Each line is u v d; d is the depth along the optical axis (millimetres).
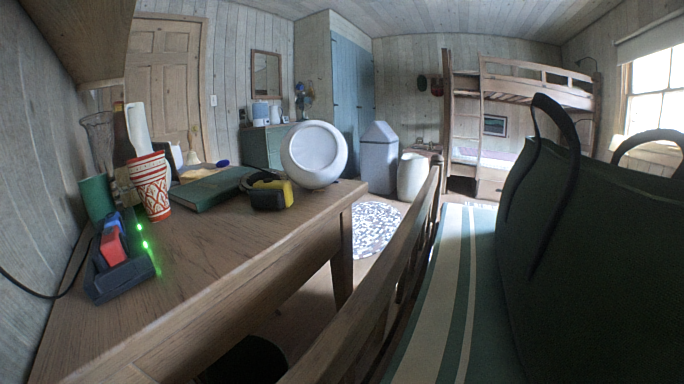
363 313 171
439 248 475
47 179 105
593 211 107
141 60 868
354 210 2023
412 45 2754
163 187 260
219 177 435
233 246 209
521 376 132
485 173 1992
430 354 219
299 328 806
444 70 1859
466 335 235
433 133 3105
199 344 148
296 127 306
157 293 121
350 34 2433
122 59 296
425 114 3070
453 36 2367
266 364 531
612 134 806
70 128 218
